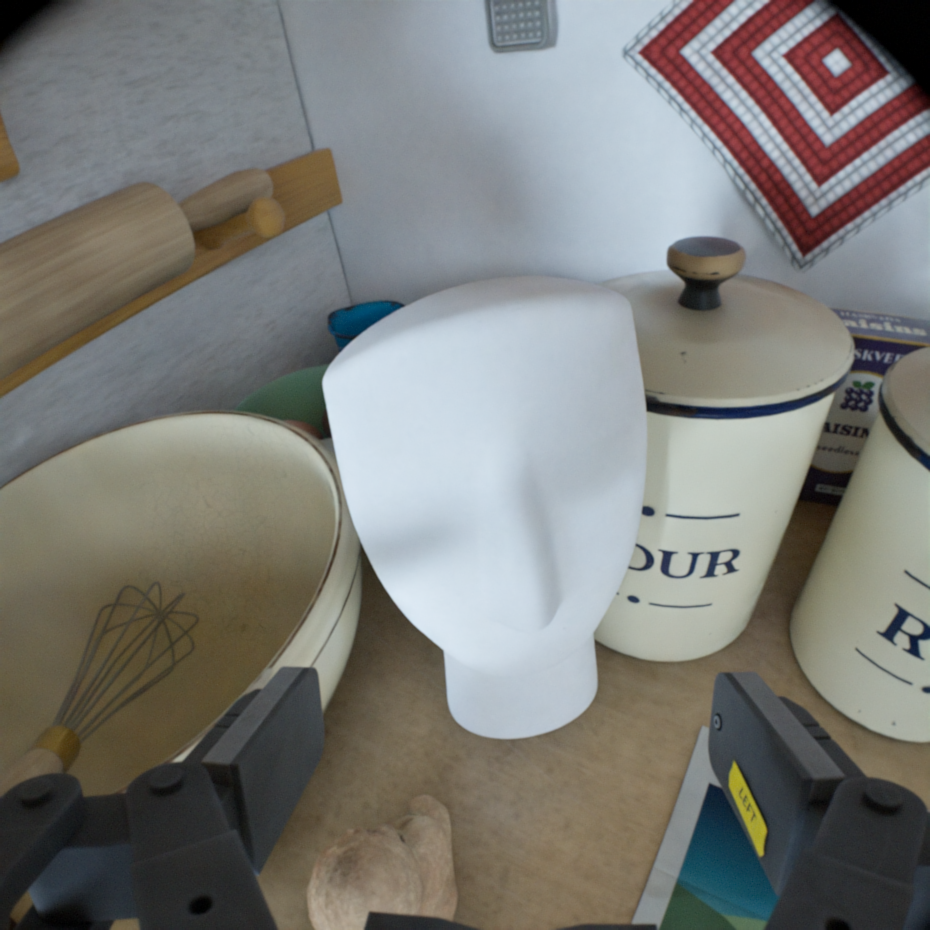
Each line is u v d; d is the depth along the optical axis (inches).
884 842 2.28
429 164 17.31
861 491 8.69
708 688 11.23
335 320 20.31
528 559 6.87
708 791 9.74
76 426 14.41
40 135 11.46
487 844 9.73
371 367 5.96
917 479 7.26
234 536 14.01
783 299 8.63
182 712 12.20
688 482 8.38
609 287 9.95
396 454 6.48
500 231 17.69
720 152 12.70
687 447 7.97
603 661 12.07
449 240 18.80
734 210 13.90
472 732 11.34
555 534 7.27
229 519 13.90
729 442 7.76
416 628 13.43
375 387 6.07
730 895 8.44
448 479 6.57
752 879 8.55
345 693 12.42
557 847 9.52
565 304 5.77
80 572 13.19
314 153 18.11
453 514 6.89
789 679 11.05
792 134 11.63
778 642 11.70
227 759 3.34
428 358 5.74
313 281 20.64
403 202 18.67
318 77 16.95
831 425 12.80
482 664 8.99
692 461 8.11
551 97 14.27
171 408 16.88
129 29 12.25
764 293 8.75
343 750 11.44
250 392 19.44
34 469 12.05
